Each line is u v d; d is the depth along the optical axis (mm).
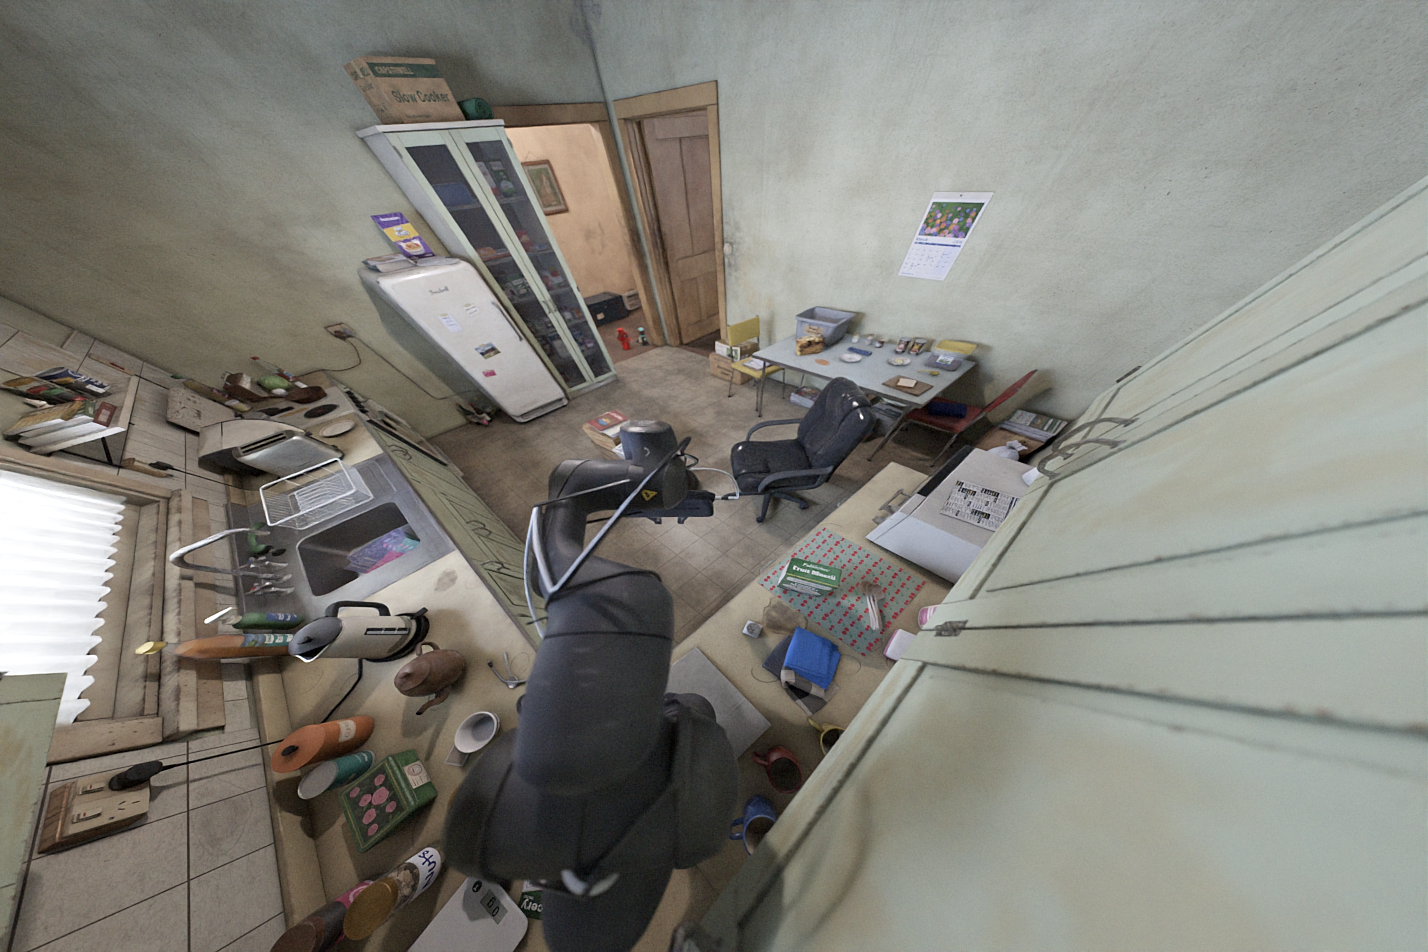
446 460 2487
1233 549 184
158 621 803
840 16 1356
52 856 469
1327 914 82
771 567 1003
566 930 202
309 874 614
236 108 1472
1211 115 1053
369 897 524
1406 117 898
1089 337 1633
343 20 1490
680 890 583
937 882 156
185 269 1661
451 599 999
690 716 245
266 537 1222
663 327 3839
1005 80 1233
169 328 1748
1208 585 172
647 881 222
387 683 848
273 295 1893
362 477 1430
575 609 231
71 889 459
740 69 1675
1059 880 124
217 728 712
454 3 1633
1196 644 153
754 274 2541
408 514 1255
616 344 4162
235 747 702
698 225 3097
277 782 692
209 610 897
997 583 359
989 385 2096
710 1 1556
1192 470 263
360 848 603
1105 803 133
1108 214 1320
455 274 1955
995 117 1310
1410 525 134
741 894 257
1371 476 157
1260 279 1221
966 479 873
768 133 1806
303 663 897
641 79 1991
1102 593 225
